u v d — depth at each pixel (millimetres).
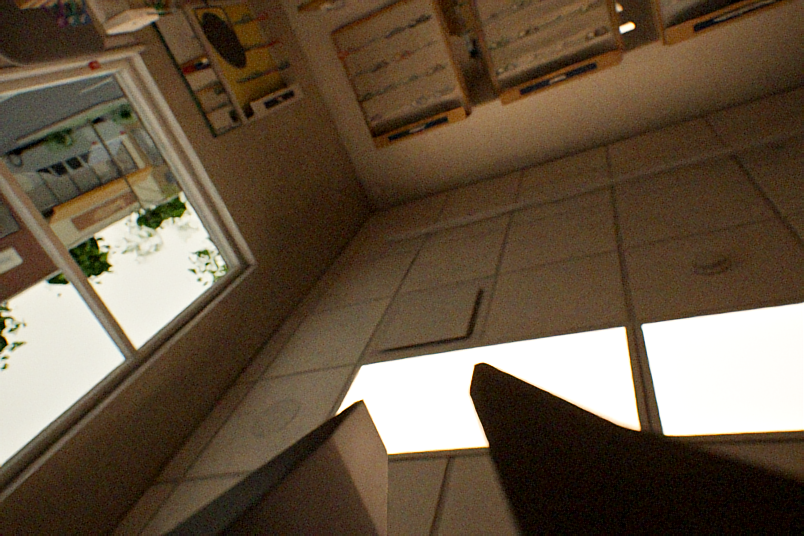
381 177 4665
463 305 2673
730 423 1544
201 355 2746
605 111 3945
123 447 2296
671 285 2194
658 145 3618
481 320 2496
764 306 1900
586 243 2774
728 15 3408
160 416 2474
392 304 3005
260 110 3438
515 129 4169
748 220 2415
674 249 2421
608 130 3998
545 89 3861
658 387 1748
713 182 2855
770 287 1977
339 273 3777
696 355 1813
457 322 2549
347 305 3232
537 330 2253
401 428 2032
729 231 2391
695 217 2603
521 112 4100
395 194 4704
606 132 4008
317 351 2839
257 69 3697
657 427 1610
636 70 3778
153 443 2418
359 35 4144
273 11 4101
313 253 3840
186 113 3035
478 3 3825
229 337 2940
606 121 3974
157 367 2510
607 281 2388
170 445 2490
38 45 1907
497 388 61
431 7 3918
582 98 3945
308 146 4106
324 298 3455
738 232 2359
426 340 2511
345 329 2942
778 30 3488
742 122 3426
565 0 3680
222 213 3162
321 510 61
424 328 2617
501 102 4071
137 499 2293
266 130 3667
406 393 2212
